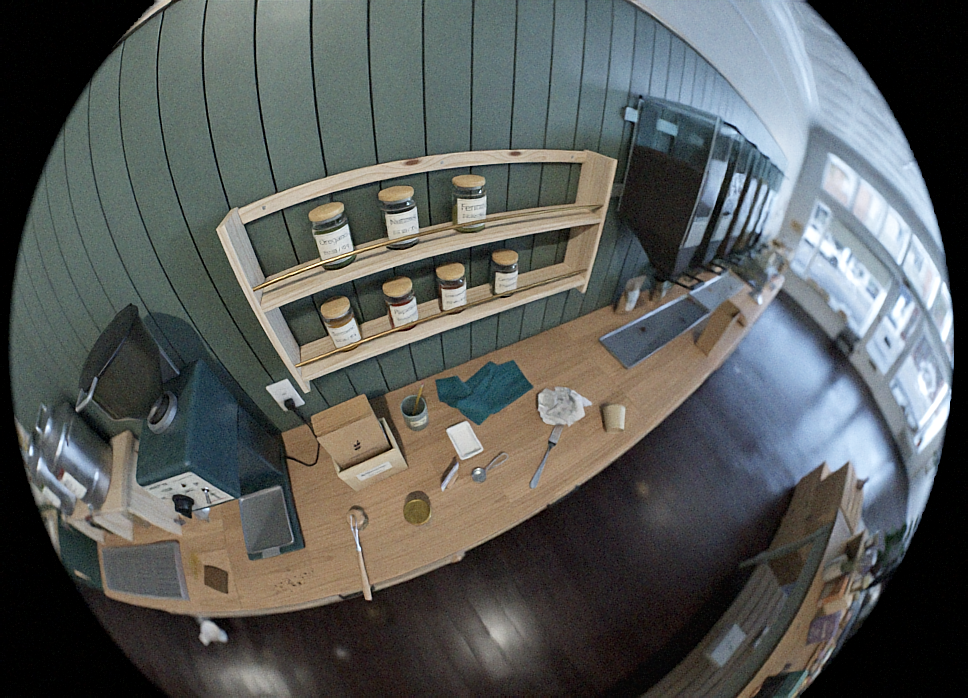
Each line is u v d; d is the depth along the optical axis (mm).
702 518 1285
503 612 1045
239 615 686
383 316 694
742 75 591
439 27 301
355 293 655
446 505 666
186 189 272
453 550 586
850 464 645
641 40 408
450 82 396
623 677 675
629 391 912
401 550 577
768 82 651
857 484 515
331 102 331
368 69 318
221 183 314
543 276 825
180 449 286
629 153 693
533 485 703
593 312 1190
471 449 766
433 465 741
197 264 366
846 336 2186
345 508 637
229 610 343
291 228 447
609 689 634
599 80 487
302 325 591
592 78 478
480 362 992
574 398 849
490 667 817
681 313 1215
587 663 789
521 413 859
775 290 1895
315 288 453
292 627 824
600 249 934
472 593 1118
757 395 1908
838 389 1833
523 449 778
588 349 1043
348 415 549
